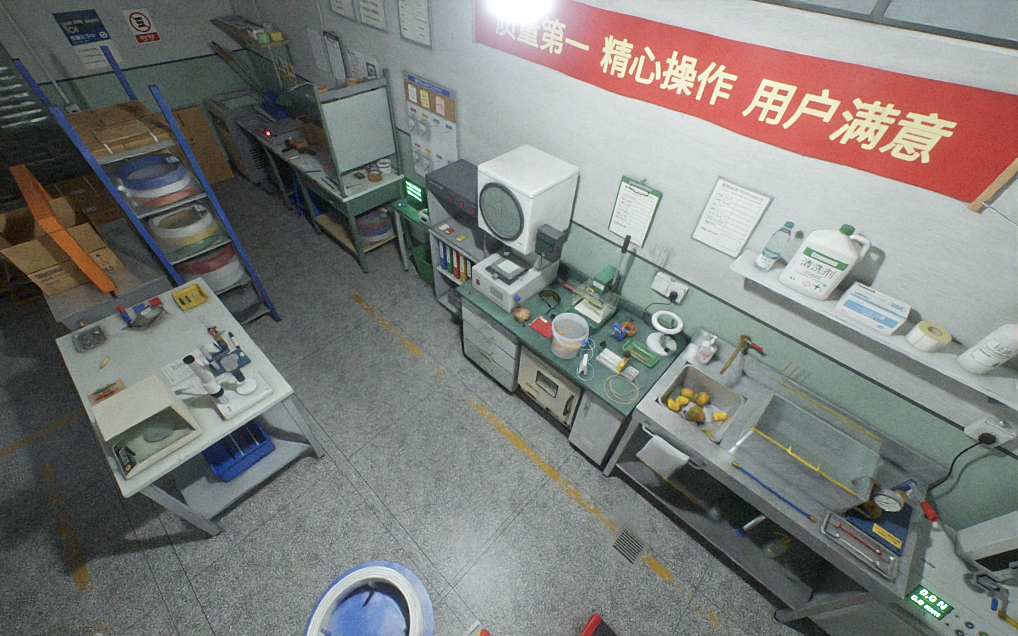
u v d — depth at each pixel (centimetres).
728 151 172.4
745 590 226.9
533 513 249.3
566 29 191.6
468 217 315.7
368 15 284.0
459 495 254.5
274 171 419.4
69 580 216.2
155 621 206.3
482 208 227.1
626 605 219.7
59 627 203.1
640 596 222.8
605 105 199.5
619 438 256.5
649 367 228.2
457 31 238.6
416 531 239.6
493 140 263.9
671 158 190.6
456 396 302.3
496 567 229.0
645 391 217.4
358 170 360.5
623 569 231.2
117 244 286.5
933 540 177.9
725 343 220.1
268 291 366.8
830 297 166.3
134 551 226.5
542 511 250.3
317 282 377.5
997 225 130.0
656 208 209.0
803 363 197.5
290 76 413.8
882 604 174.3
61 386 293.4
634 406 210.9
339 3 299.1
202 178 248.9
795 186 162.3
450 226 306.6
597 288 235.4
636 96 184.4
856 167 145.2
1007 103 115.0
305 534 236.0
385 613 146.3
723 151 173.8
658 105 182.4
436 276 340.9
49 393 289.2
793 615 206.0
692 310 225.8
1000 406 149.2
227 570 222.4
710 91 163.9
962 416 163.4
